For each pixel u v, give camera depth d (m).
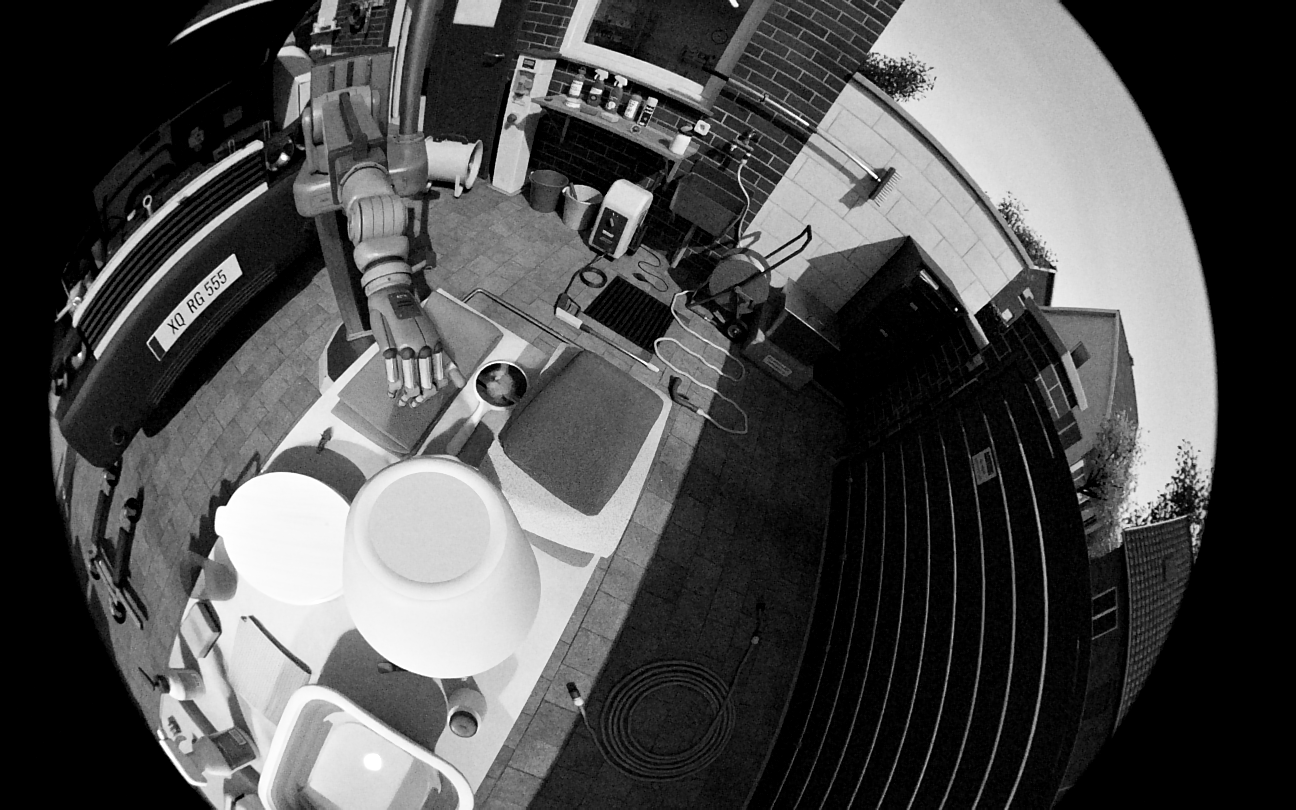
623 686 1.075
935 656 0.734
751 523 1.648
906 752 0.532
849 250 1.929
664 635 1.235
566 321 1.861
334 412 0.507
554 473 0.460
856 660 1.054
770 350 2.126
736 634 1.324
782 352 2.127
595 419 0.504
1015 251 1.246
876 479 1.629
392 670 0.339
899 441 1.590
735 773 0.940
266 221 0.773
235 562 0.256
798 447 2.040
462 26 1.399
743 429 1.943
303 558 0.323
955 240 1.485
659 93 1.671
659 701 1.076
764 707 1.158
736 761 0.978
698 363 2.079
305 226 1.008
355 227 0.300
